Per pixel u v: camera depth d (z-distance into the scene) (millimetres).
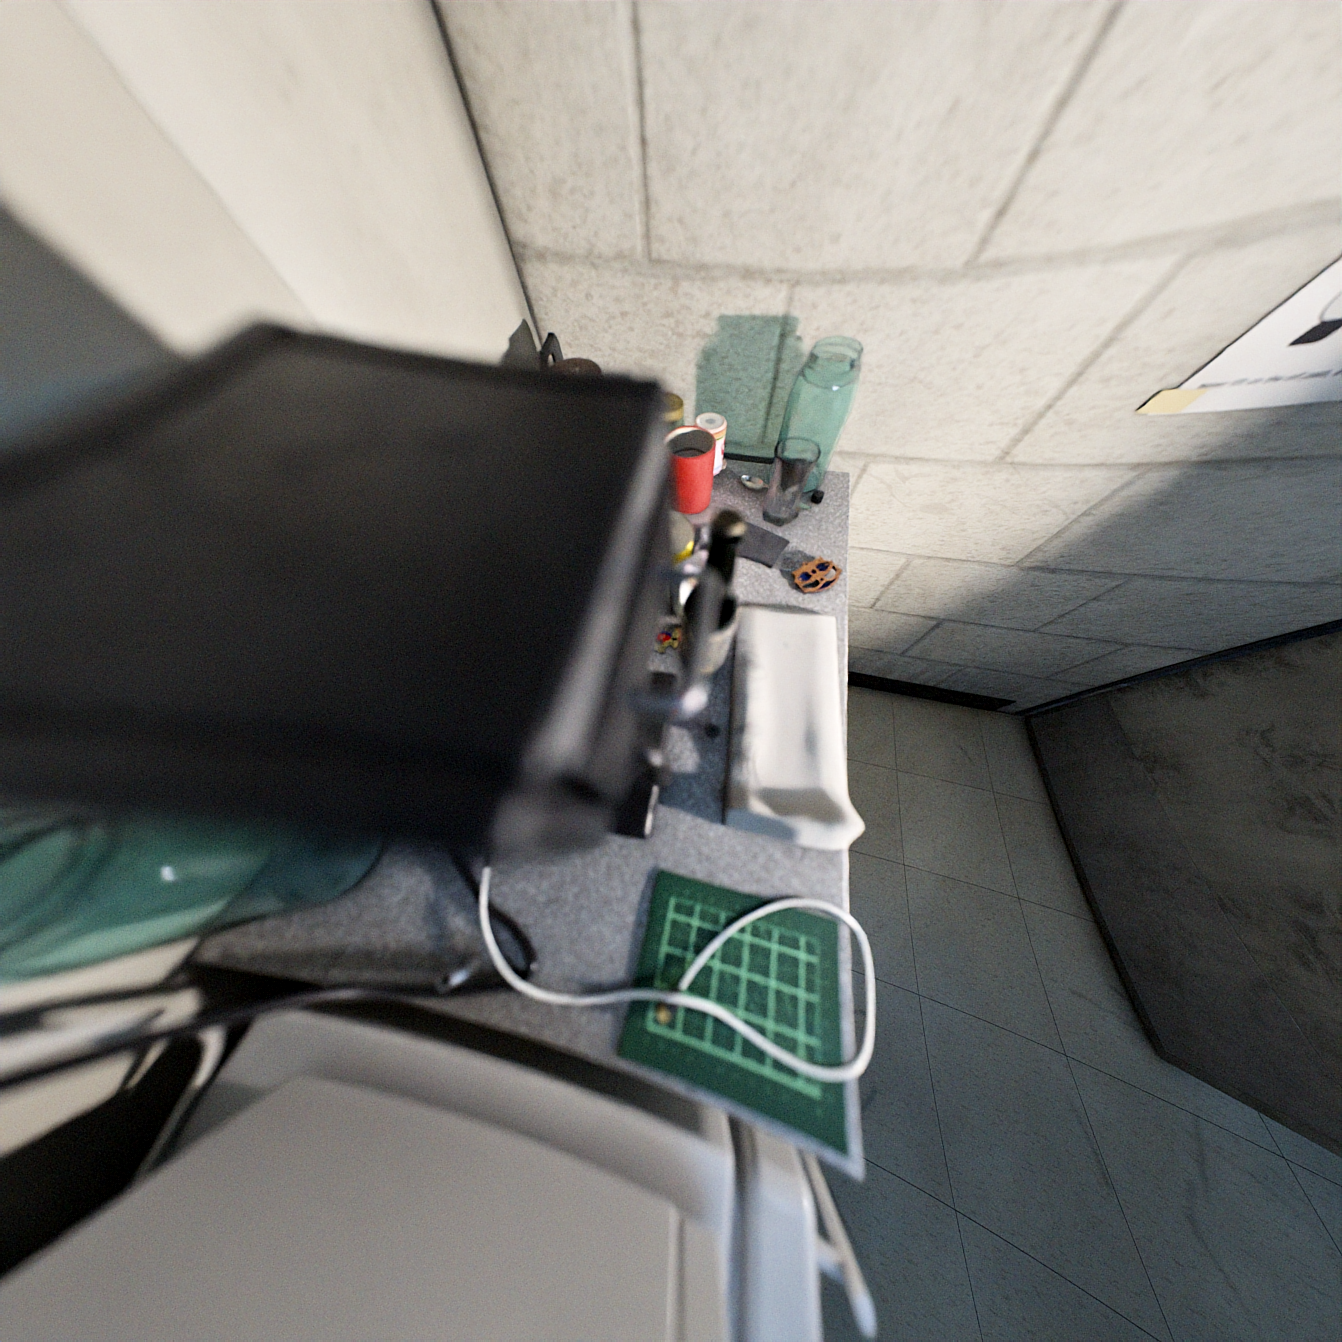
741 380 575
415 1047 324
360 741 76
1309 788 787
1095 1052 939
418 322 408
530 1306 217
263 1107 286
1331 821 767
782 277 478
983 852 1112
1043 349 493
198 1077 322
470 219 459
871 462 639
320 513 108
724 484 616
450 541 103
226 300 287
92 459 115
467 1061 318
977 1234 831
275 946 335
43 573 96
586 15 391
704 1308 236
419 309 408
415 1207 242
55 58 244
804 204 432
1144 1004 952
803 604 494
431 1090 313
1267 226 425
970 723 1297
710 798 378
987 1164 864
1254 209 416
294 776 73
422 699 80
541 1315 216
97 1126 333
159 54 270
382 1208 240
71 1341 202
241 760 75
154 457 117
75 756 76
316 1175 252
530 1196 257
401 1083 315
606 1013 304
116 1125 342
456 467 118
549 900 340
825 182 419
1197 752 906
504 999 310
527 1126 302
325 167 335
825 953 316
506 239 516
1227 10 356
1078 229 424
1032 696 1183
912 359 516
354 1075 319
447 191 430
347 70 350
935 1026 945
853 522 749
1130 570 736
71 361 242
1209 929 869
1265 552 679
